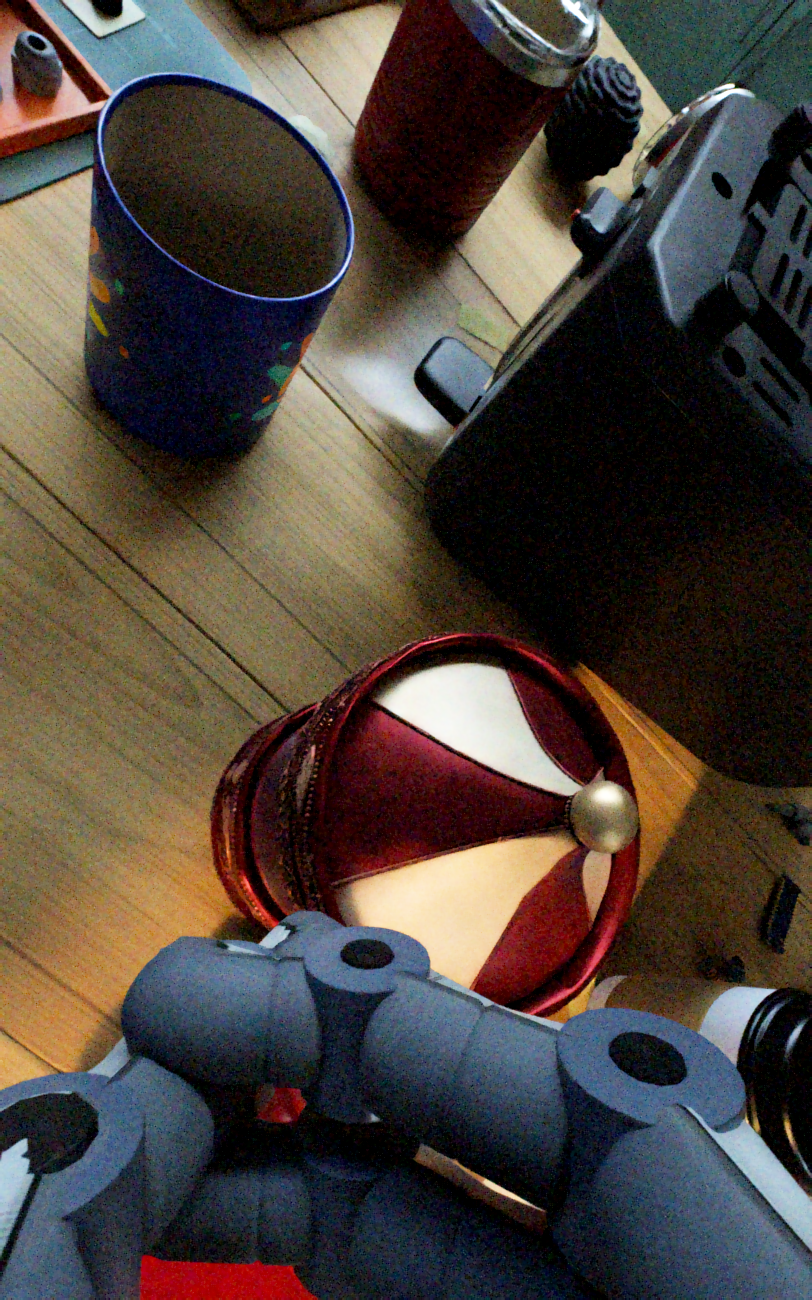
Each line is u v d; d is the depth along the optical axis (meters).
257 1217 0.077
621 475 0.230
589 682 0.366
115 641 0.254
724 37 1.816
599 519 0.253
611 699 0.372
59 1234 0.054
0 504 0.246
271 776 0.231
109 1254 0.059
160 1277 0.154
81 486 0.261
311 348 0.327
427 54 0.302
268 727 0.270
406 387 0.351
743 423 0.195
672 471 0.219
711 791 0.393
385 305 0.356
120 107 0.196
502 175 0.353
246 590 0.284
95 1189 0.058
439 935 0.153
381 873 0.152
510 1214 0.074
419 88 0.313
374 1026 0.073
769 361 0.202
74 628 0.249
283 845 0.165
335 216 0.230
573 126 0.419
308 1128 0.083
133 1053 0.077
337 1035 0.075
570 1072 0.062
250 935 0.254
